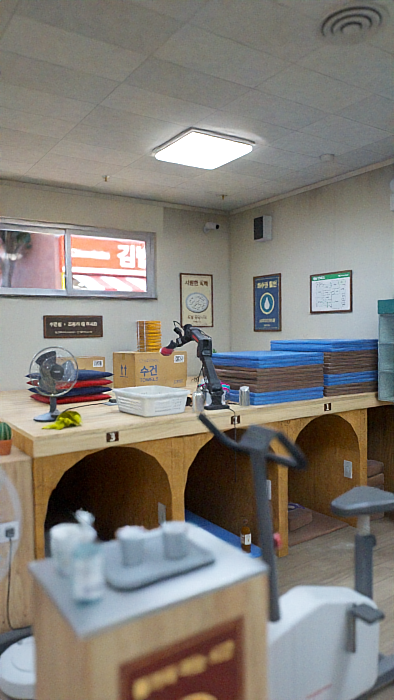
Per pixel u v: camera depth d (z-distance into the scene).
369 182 3.980
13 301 4.264
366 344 3.764
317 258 4.452
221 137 3.299
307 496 4.142
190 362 5.247
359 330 4.110
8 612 2.352
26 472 2.403
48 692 1.329
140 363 4.044
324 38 2.212
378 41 2.251
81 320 4.584
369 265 4.008
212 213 5.346
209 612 1.290
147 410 2.838
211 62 2.407
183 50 2.300
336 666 1.835
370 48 2.307
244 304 5.305
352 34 2.166
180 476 2.851
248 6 1.992
